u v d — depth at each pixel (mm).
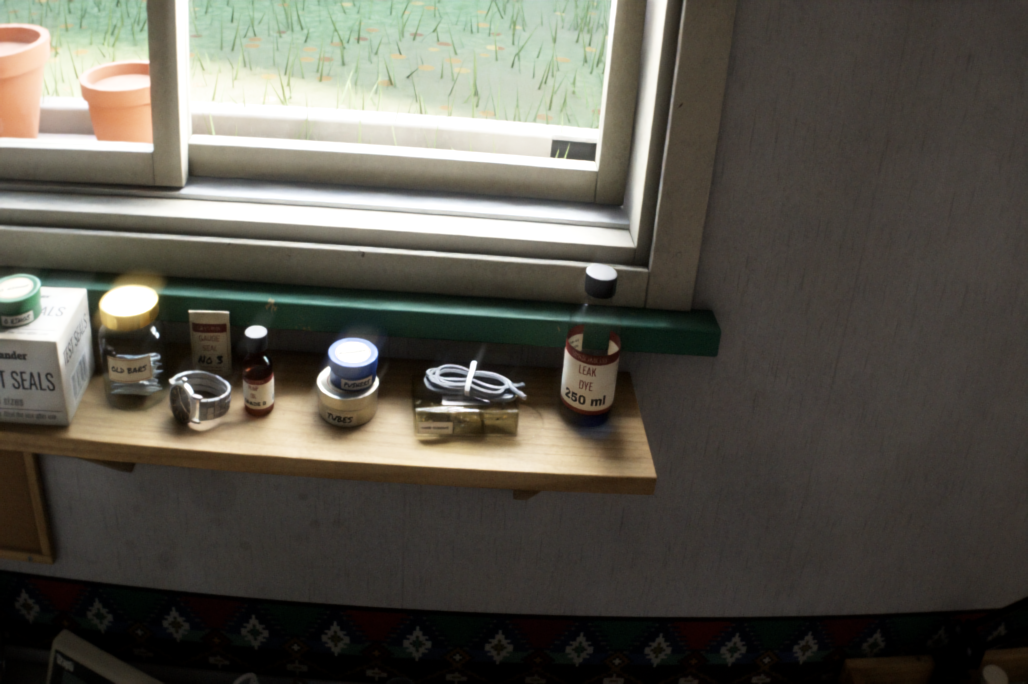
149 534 1151
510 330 1011
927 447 1167
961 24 944
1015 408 1153
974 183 1021
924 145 999
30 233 967
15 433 871
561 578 1212
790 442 1148
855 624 1286
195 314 968
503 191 1089
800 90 968
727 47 933
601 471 931
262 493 1133
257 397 933
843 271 1057
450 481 918
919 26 944
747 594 1246
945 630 1309
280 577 1188
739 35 941
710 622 1262
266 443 910
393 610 1219
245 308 982
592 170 1086
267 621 1217
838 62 957
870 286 1067
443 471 913
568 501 1162
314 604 1209
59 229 974
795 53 951
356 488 1137
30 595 1186
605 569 1210
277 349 1055
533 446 954
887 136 993
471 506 1157
